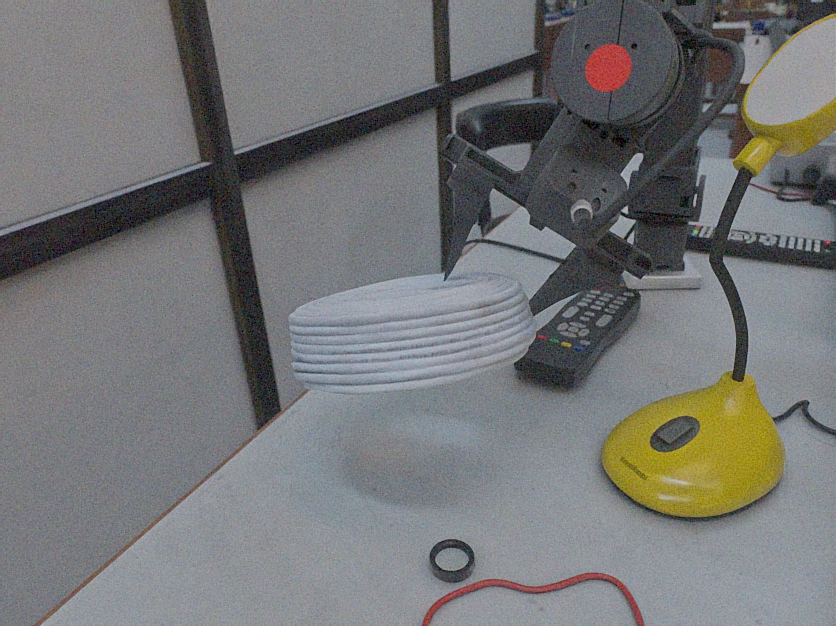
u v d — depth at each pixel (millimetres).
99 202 1026
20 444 1006
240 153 1283
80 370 1077
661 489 443
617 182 364
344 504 476
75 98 986
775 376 594
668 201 712
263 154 1342
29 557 1054
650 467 453
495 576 411
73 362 1063
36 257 950
